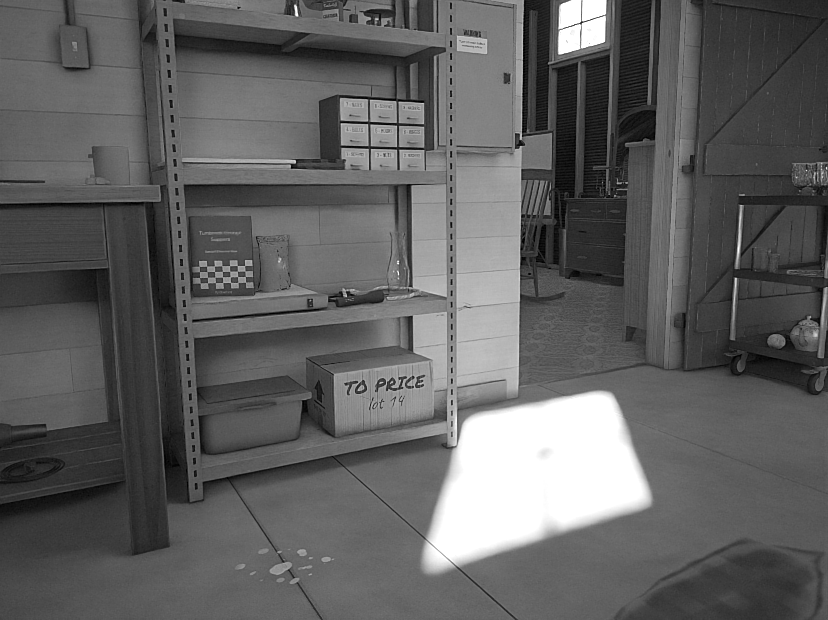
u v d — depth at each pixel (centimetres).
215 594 152.1
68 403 211.8
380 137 225.7
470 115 252.3
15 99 194.5
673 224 329.7
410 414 233.1
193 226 203.2
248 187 229.1
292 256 239.7
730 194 330.4
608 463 223.5
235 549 171.4
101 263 156.4
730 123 321.3
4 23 190.8
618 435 249.2
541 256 829.3
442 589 153.2
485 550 169.8
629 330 405.0
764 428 255.0
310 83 234.4
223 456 206.1
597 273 726.0
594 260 667.2
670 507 191.9
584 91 737.1
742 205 316.6
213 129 221.3
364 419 224.9
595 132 731.1
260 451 209.9
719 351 342.4
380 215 253.7
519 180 281.5
